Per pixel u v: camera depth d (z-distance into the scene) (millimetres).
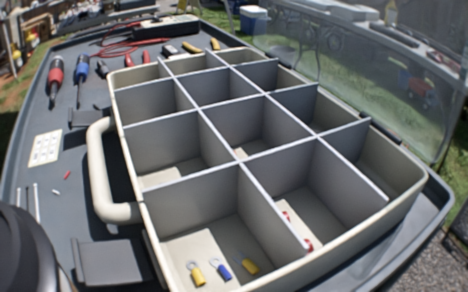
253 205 214
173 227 227
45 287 76
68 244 218
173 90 358
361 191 209
